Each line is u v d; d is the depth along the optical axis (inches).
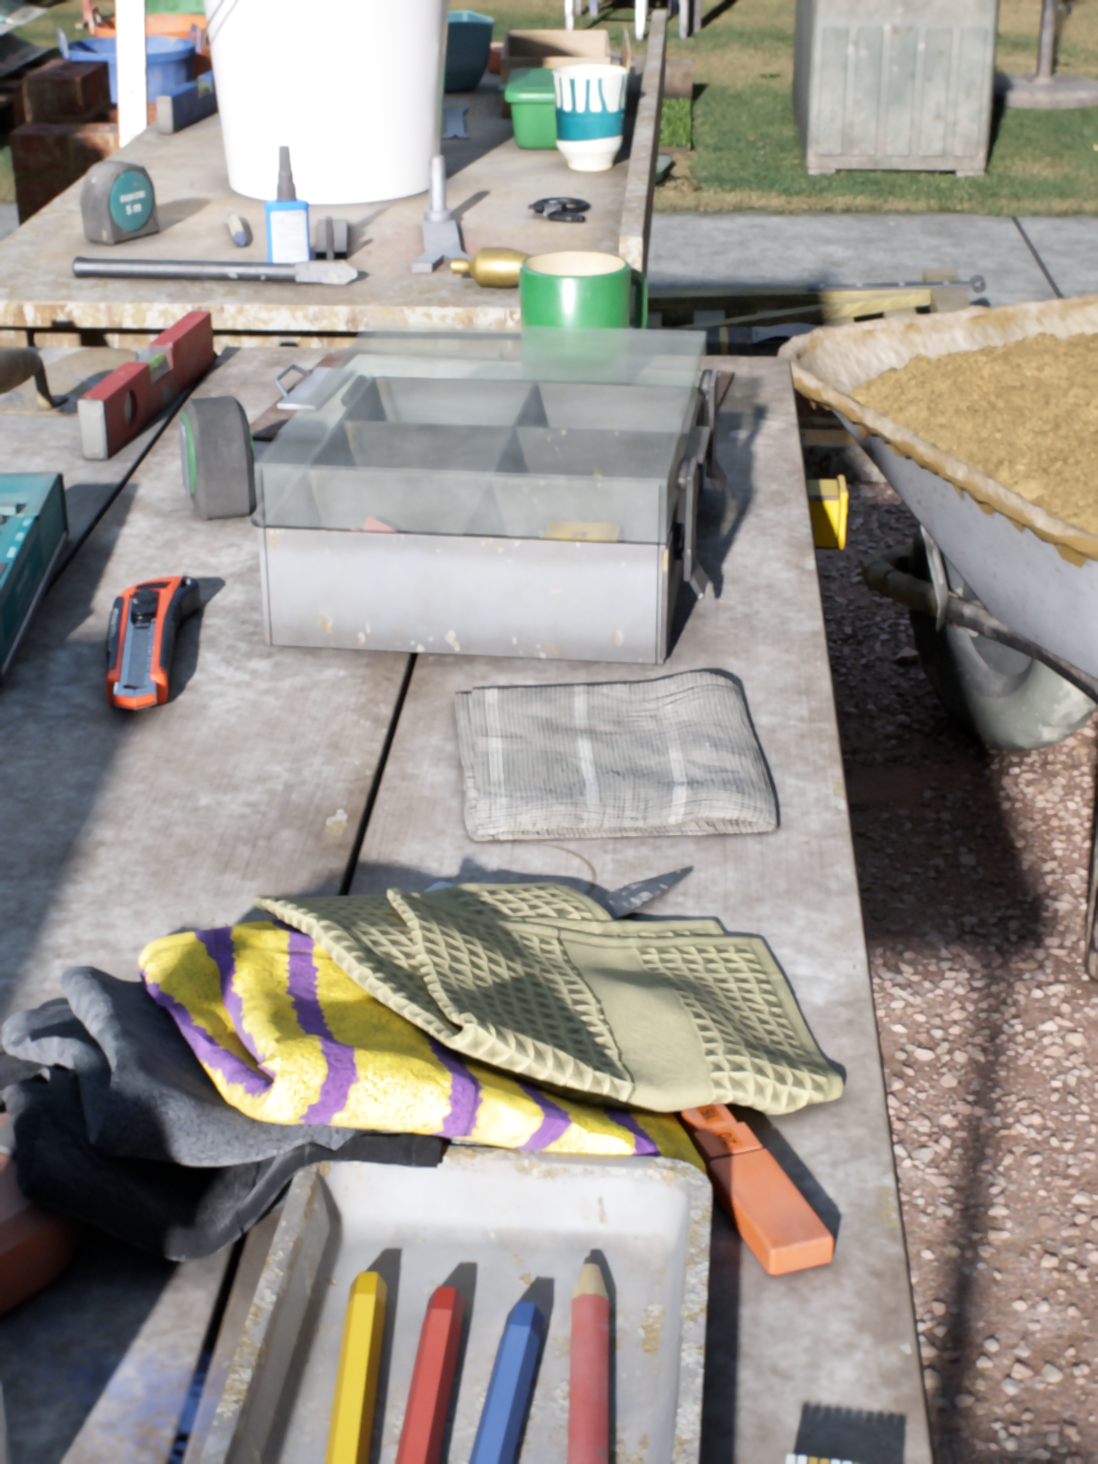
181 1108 29.14
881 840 107.72
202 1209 30.09
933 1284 77.74
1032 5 387.21
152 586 50.12
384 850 40.24
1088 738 118.28
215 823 41.20
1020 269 212.86
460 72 111.76
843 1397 27.36
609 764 42.90
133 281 76.82
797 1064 33.09
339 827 41.05
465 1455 26.25
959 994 95.08
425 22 86.86
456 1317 27.98
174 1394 27.42
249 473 55.70
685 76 293.41
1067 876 104.32
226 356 69.96
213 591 51.77
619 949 36.22
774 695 46.40
